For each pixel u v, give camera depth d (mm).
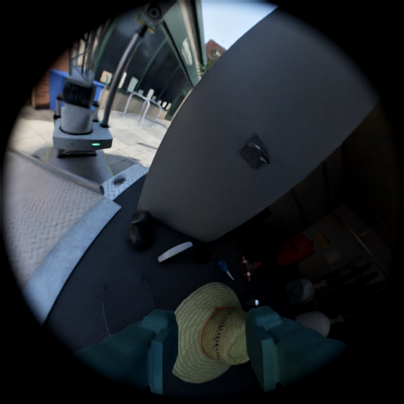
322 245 1298
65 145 225
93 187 259
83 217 193
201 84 129
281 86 110
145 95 2287
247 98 140
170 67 1942
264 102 140
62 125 178
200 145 212
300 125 153
